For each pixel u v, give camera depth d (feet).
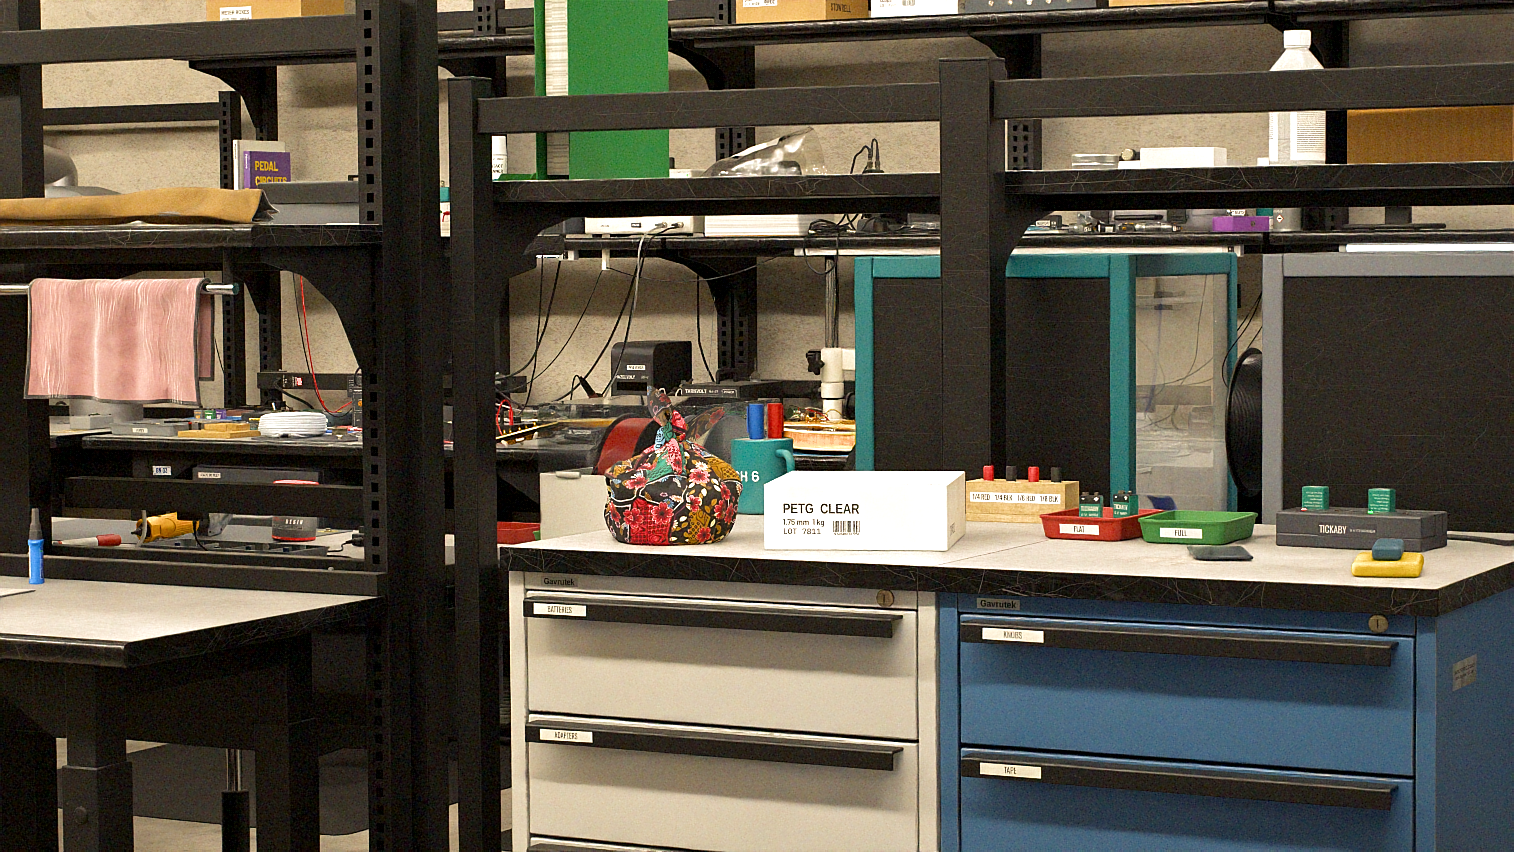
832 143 26.554
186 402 13.817
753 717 11.576
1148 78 12.892
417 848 14.787
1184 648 10.655
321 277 14.100
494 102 14.400
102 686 13.264
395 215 14.491
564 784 11.981
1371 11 22.825
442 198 26.714
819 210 14.577
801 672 11.471
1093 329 13.537
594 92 14.615
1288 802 10.512
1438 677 10.363
